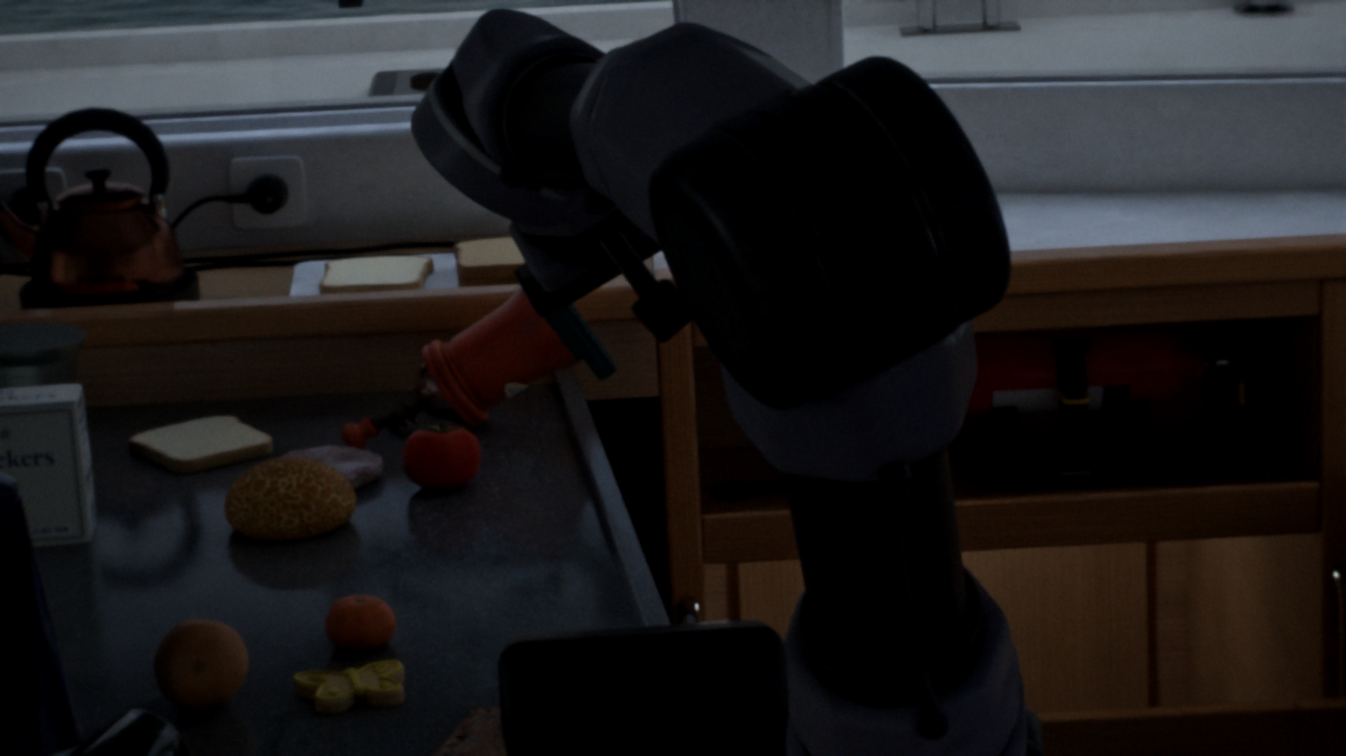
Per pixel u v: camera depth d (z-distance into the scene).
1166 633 4.490
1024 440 3.748
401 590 2.871
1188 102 3.712
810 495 1.444
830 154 1.320
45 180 3.526
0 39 4.791
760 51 1.458
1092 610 4.461
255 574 2.925
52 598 2.894
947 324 1.362
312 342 3.394
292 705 2.644
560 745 1.267
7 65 4.785
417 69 4.542
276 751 2.560
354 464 3.139
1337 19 4.670
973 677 1.533
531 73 1.640
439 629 2.782
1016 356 3.582
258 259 3.713
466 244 3.592
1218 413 3.774
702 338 3.424
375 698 2.633
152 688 2.691
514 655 1.252
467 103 1.671
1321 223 3.581
